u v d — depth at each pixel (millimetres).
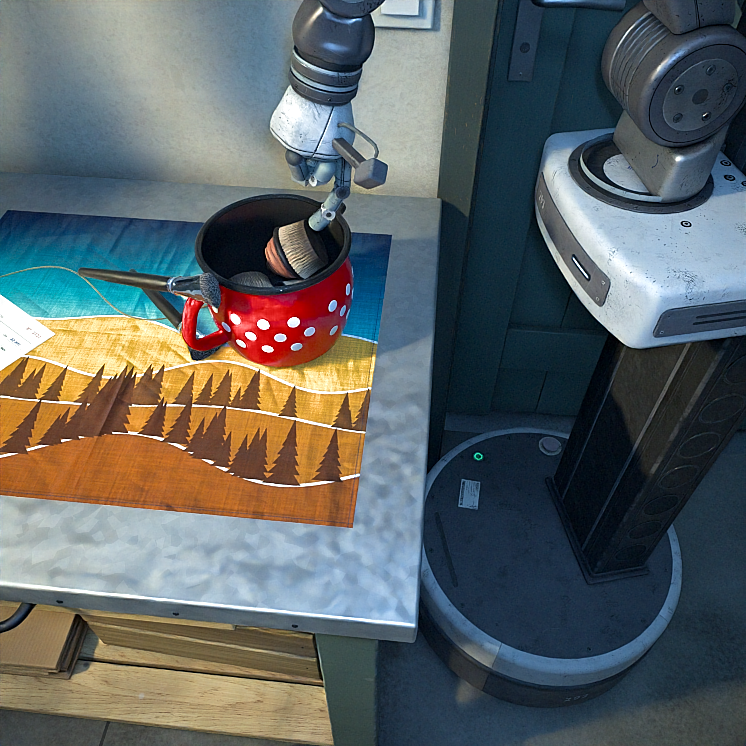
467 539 1271
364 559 592
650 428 941
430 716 1287
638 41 580
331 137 574
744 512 1581
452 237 1017
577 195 657
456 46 806
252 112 912
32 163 1010
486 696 1311
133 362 745
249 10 812
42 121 955
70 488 638
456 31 793
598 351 1539
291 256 716
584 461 1177
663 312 584
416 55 833
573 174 678
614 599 1194
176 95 905
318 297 664
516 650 1136
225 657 1099
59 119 950
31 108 941
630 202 649
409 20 794
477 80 834
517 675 1162
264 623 579
